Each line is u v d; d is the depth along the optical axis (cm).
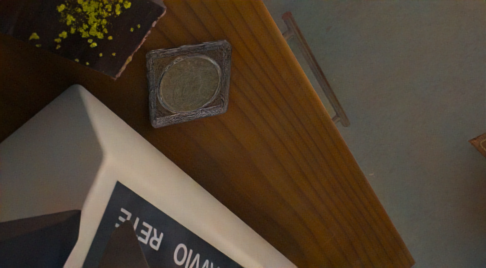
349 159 42.3
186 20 26.7
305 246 47.9
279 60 31.6
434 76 86.8
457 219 72.0
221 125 32.7
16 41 23.2
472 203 72.3
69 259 18.5
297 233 45.7
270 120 34.7
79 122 22.4
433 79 86.6
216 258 27.0
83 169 20.5
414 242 73.1
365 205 48.5
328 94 49.9
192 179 32.0
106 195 20.2
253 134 34.7
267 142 36.0
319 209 45.0
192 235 25.2
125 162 21.7
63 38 22.0
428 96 85.2
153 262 22.5
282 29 111.7
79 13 21.6
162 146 31.4
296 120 36.0
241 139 34.5
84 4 21.4
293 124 36.1
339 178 43.4
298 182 40.8
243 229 35.4
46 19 21.1
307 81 34.1
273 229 43.4
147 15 23.2
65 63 25.0
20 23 20.7
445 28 91.3
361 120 88.8
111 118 24.9
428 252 71.4
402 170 80.1
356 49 98.4
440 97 84.0
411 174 79.0
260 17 28.9
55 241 12.0
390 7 100.3
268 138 35.7
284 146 37.1
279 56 31.4
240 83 31.3
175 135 31.4
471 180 74.1
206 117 31.7
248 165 36.5
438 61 88.1
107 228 20.1
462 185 74.4
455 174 75.7
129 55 24.1
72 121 22.7
